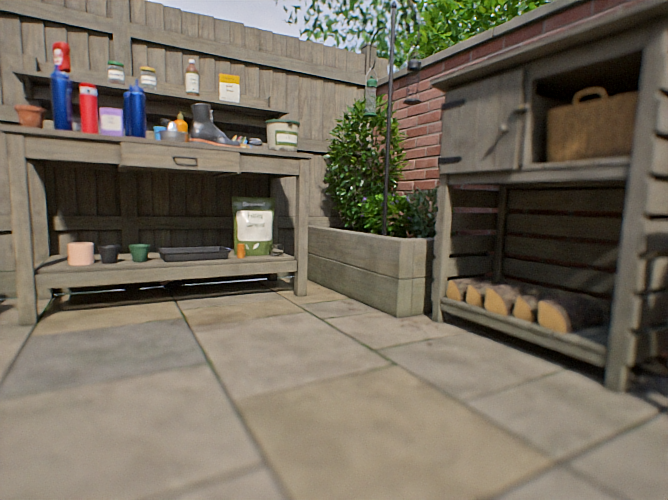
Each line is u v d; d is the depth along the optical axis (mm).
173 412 1066
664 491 821
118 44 2276
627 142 1255
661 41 1116
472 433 1004
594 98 1671
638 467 894
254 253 2401
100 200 2351
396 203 2441
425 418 1067
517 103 1491
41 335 1624
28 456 876
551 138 1465
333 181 2831
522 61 1488
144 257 2054
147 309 2035
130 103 1898
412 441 963
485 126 1621
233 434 972
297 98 2865
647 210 1158
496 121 1575
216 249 2400
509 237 2072
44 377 1253
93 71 2208
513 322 1565
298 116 2896
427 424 1038
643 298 1212
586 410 1136
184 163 1968
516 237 2036
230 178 2699
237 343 1586
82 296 2266
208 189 2642
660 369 1447
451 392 1219
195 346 1542
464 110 1714
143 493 774
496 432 1011
